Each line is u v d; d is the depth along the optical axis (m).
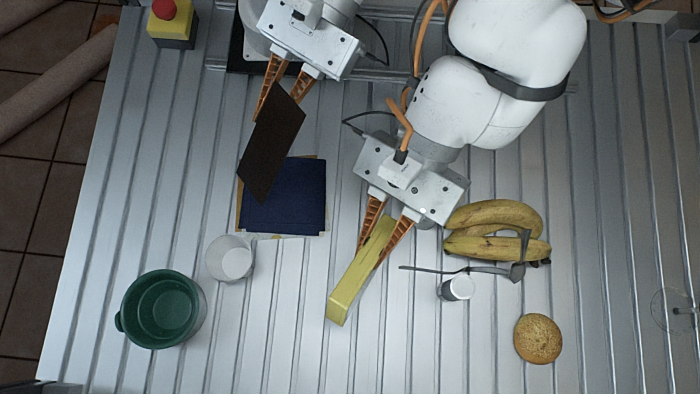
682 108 0.849
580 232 0.790
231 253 0.772
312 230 0.778
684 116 0.845
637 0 0.538
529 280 0.768
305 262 0.787
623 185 0.819
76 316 0.762
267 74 0.643
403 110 0.585
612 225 0.793
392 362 0.735
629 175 0.816
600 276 0.771
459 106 0.496
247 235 0.783
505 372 0.731
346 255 0.778
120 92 0.855
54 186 1.622
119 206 0.799
